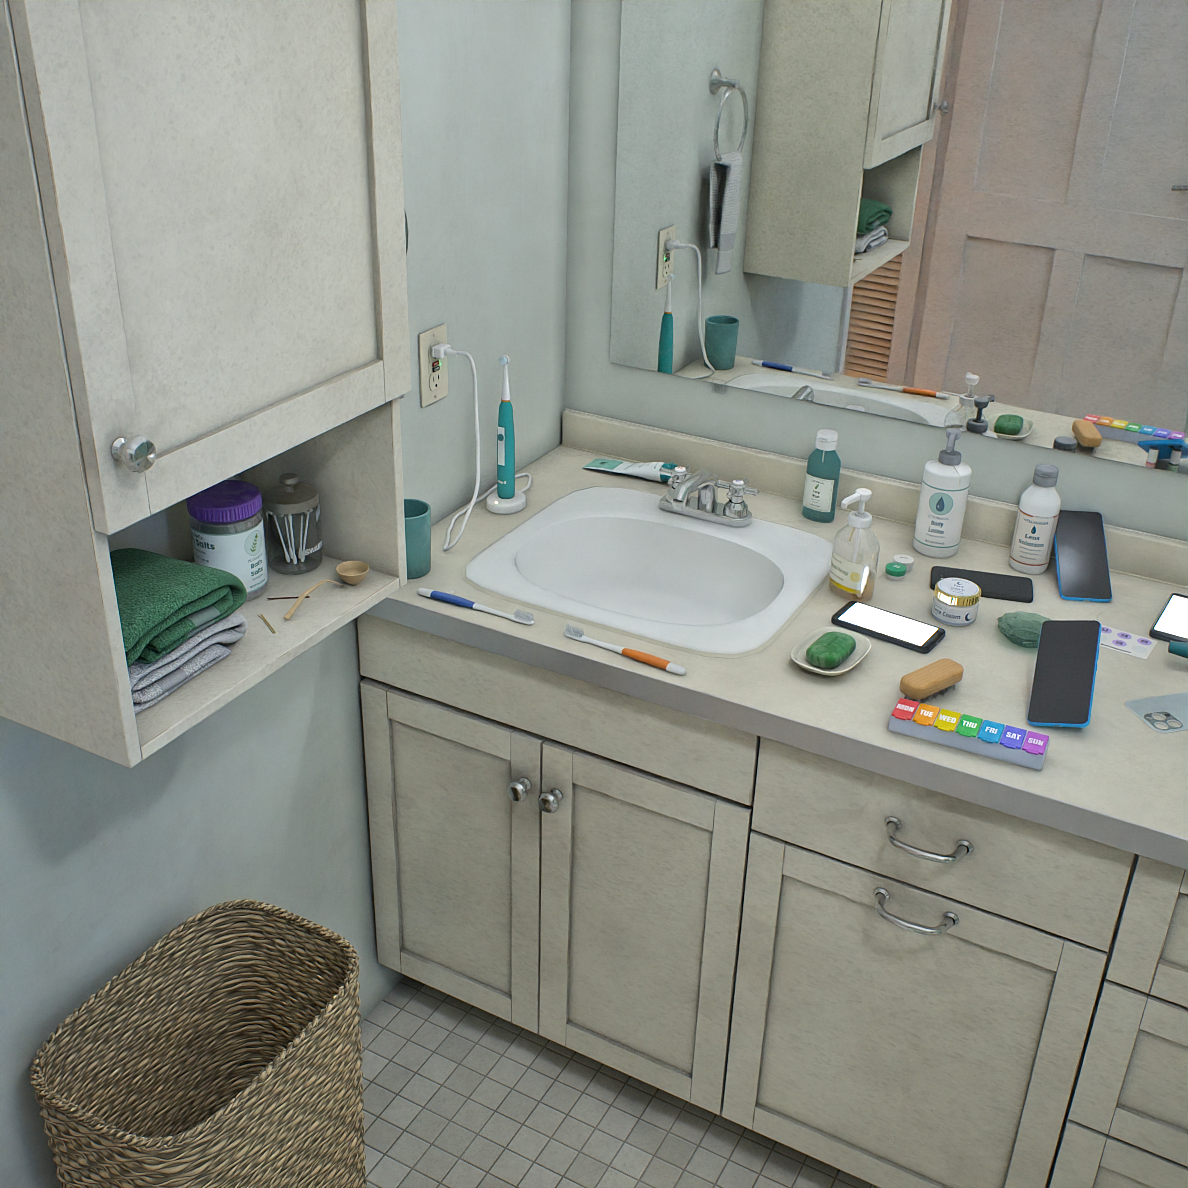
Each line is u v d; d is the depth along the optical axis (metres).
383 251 1.430
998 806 1.574
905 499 2.178
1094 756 1.615
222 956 1.854
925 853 1.628
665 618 2.167
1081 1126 1.735
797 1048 1.934
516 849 2.044
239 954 1.868
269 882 2.002
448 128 1.933
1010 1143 1.811
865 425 2.180
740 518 2.140
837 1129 1.959
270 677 1.881
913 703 1.663
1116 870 1.560
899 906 1.733
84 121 1.055
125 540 1.565
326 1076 1.694
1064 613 1.934
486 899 2.137
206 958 1.836
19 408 1.172
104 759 1.632
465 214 2.024
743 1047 1.975
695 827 1.860
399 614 1.931
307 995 1.858
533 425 2.370
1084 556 2.003
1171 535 2.012
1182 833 1.486
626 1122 2.176
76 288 1.087
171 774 1.747
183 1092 1.873
